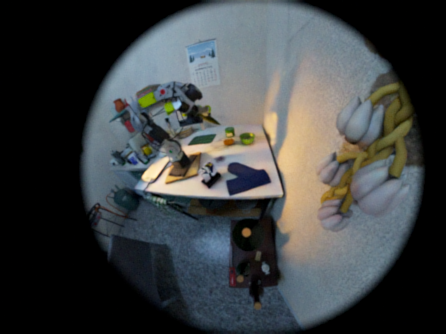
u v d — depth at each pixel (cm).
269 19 19.8
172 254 64.2
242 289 48.7
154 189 35.1
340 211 8.0
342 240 9.3
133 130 69.4
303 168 24.8
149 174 40.3
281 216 43.5
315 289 9.7
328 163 8.9
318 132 17.1
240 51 42.9
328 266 9.9
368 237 5.3
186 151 59.1
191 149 60.6
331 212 7.7
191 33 24.8
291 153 32.6
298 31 10.1
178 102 23.1
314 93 15.4
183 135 73.5
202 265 63.1
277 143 49.1
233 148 59.3
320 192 17.3
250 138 62.4
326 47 7.0
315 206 18.6
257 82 63.3
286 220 36.5
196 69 48.4
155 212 98.1
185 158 43.6
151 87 39.5
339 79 8.3
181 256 65.4
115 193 61.9
